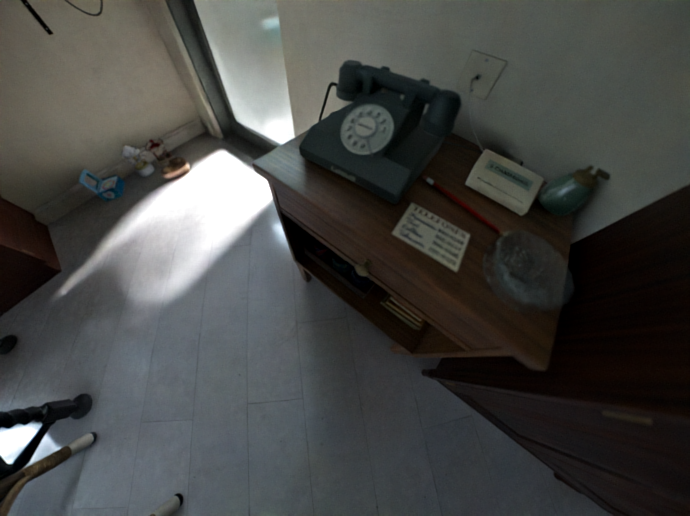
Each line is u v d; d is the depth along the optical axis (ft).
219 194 3.738
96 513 1.562
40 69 2.303
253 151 4.397
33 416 1.525
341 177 1.108
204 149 4.451
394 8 1.133
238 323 2.630
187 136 4.567
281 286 2.906
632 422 0.573
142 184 3.876
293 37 1.711
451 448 1.993
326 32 1.506
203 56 3.262
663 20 0.582
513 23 0.868
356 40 1.421
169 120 4.084
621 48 0.695
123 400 2.085
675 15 0.557
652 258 0.752
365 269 1.095
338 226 1.002
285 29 1.696
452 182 1.132
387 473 1.886
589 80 0.825
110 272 2.891
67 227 3.299
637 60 0.686
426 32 1.129
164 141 4.227
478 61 1.062
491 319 0.754
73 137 3.003
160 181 3.919
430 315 1.099
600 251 1.048
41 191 3.022
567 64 0.841
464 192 1.097
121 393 2.119
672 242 0.706
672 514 0.750
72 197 3.414
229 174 4.015
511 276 0.849
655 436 0.538
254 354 2.454
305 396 2.249
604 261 0.986
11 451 1.717
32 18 2.006
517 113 1.123
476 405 1.698
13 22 1.915
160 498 1.679
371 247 0.933
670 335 0.558
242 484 1.795
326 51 1.632
